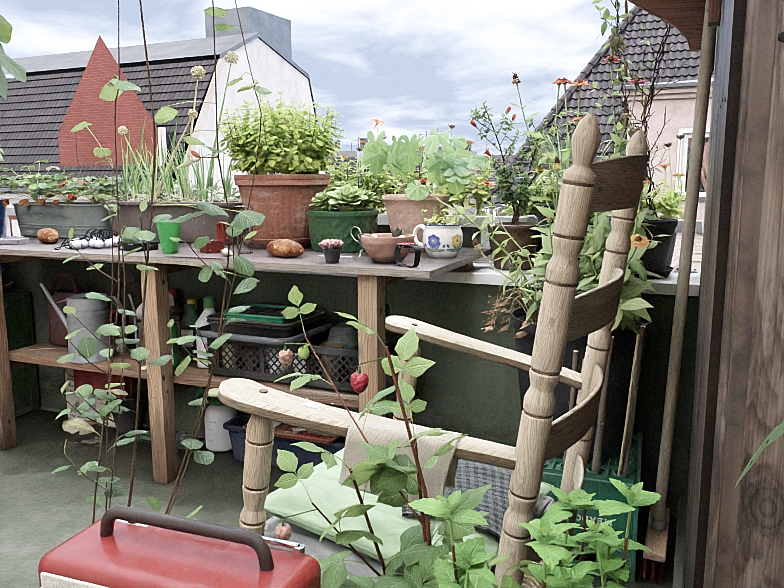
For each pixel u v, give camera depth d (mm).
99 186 2788
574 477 1360
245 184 2409
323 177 2460
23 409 3103
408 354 692
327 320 2499
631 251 1677
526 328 1913
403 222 2302
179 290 2789
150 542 640
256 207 2434
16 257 2732
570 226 900
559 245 912
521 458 978
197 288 2753
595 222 1774
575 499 522
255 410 1069
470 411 2381
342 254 2282
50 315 2819
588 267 1737
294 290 771
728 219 507
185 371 2457
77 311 2543
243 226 1104
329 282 2519
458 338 1531
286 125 2435
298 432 2482
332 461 702
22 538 2057
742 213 491
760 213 484
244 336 2264
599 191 941
